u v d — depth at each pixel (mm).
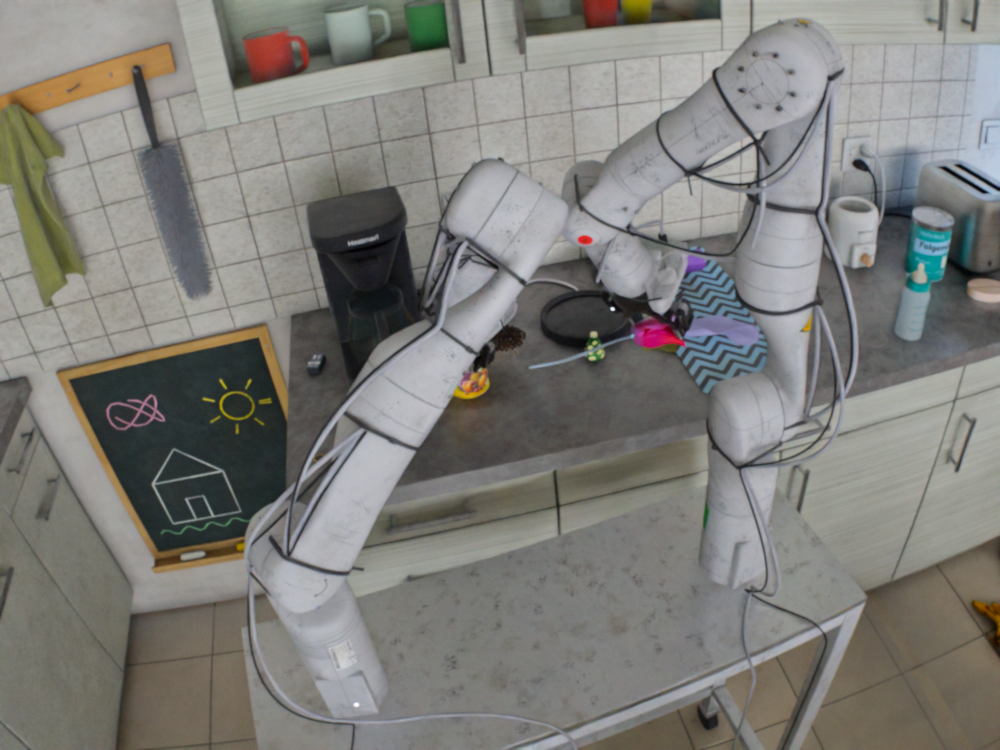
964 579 1930
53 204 1339
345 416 756
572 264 1747
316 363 1496
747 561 1017
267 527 780
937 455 1578
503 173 731
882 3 1181
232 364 1729
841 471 1513
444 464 1255
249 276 1618
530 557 1135
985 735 1528
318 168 1517
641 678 945
